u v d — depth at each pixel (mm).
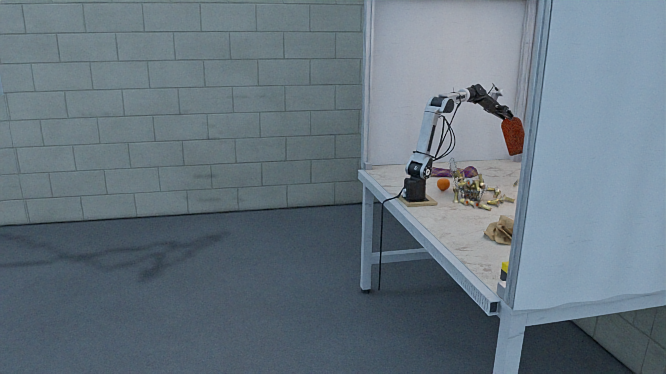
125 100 3592
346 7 3714
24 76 3401
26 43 3341
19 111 3462
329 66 3823
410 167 1984
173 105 3673
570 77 1052
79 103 3532
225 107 3756
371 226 2627
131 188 3794
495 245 1600
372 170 2498
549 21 1013
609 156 1139
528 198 1126
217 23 3563
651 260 1261
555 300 1226
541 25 1038
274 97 3809
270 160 3954
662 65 1093
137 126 3665
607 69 1062
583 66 1049
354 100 3946
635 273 1272
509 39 2542
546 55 1035
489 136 2680
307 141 3969
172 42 3539
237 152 3880
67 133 3576
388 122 2544
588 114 1085
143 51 3517
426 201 1988
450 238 1656
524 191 1139
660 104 1129
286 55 3732
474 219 1830
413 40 2439
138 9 3426
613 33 1039
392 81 2481
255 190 4004
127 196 3806
